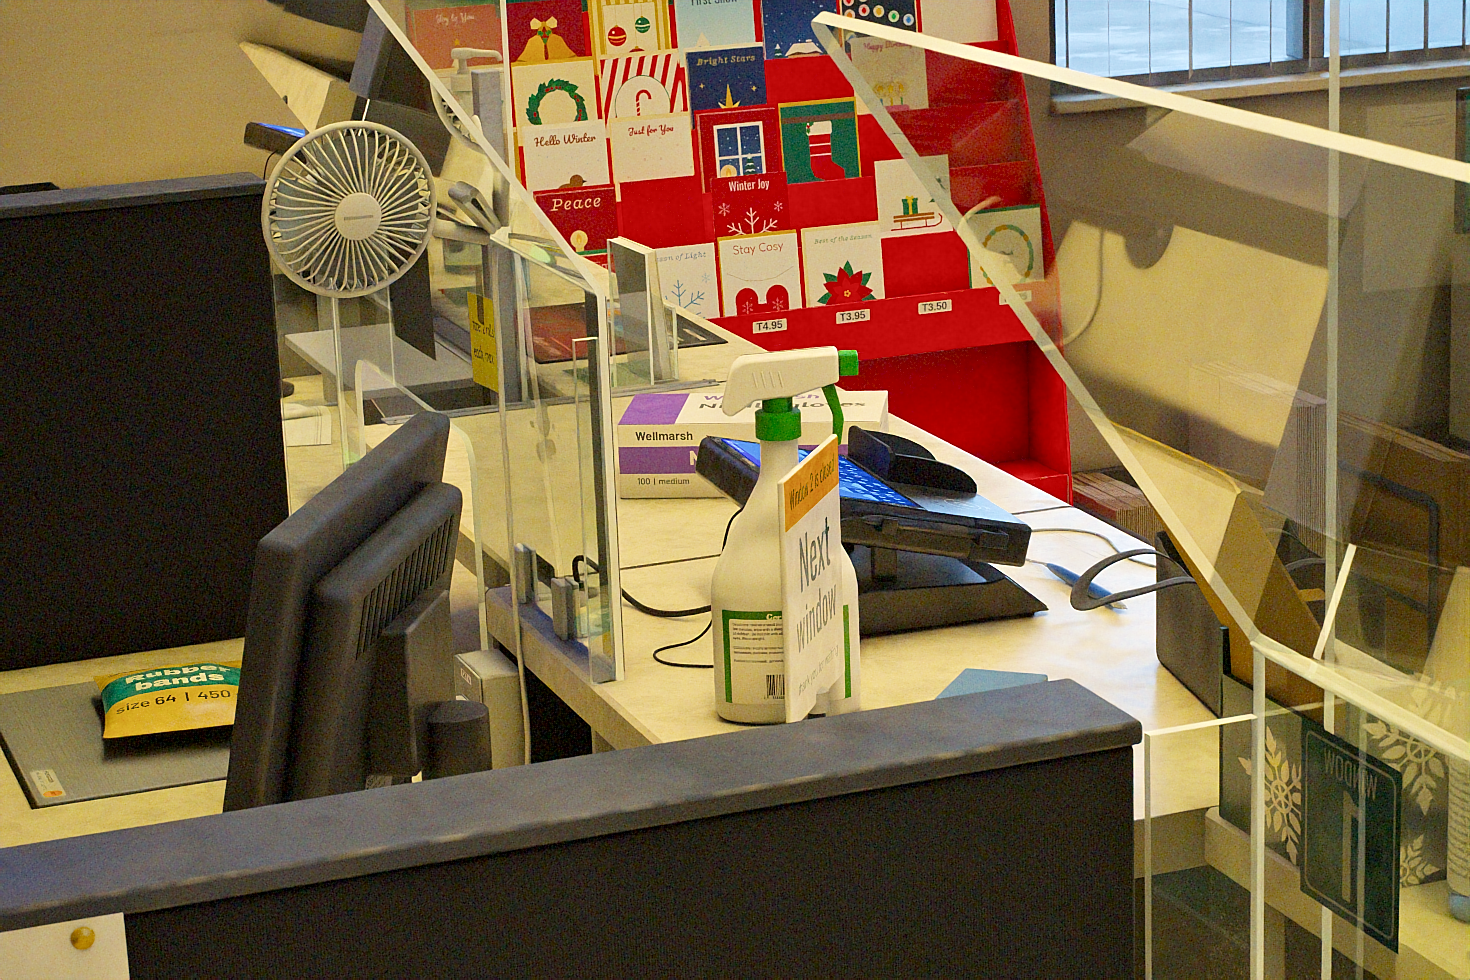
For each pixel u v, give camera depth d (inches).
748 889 56.36
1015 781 57.79
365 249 97.99
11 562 122.89
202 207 122.41
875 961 57.60
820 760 56.94
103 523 123.83
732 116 199.31
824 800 56.52
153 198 121.55
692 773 56.54
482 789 56.16
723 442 102.50
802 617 86.46
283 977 53.61
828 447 88.24
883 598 99.00
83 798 109.41
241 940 53.20
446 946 54.54
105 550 124.10
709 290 197.76
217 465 124.92
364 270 97.54
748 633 90.98
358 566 80.59
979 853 57.86
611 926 55.57
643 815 55.17
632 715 93.08
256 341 124.35
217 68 189.47
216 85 189.68
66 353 121.83
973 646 98.14
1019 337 205.00
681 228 198.24
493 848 54.31
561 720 107.41
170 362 123.33
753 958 56.70
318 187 95.99
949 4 206.42
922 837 57.36
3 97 185.44
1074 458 222.16
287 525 78.38
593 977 55.67
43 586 123.55
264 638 77.69
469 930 54.63
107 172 188.56
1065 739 57.83
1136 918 84.10
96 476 123.31
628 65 197.83
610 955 55.69
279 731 79.12
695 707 93.53
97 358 122.29
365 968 54.11
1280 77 222.22
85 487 123.26
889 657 97.41
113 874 52.85
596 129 196.31
